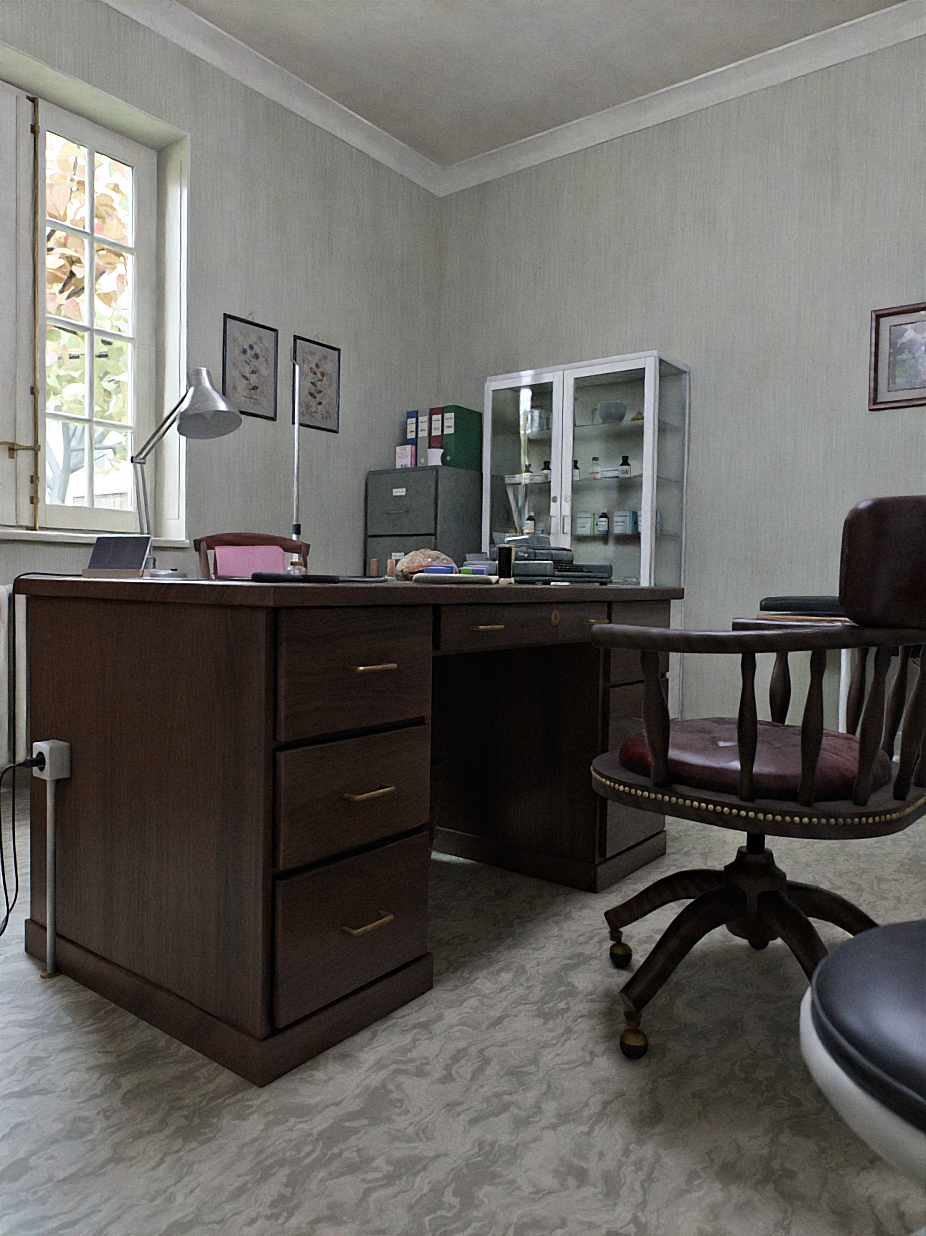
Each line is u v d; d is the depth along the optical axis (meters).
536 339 4.481
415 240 4.710
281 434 4.009
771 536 3.756
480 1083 1.327
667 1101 1.289
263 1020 1.314
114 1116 1.231
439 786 2.300
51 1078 1.321
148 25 3.392
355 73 3.852
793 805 1.286
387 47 3.660
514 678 2.289
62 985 1.620
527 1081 1.334
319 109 4.079
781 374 3.719
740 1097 1.302
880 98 3.463
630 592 2.162
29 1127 1.204
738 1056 1.415
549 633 1.902
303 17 3.473
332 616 1.375
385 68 3.811
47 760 1.618
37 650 1.719
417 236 4.722
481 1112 1.255
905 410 3.425
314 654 1.347
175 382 3.629
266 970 1.315
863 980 0.586
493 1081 1.333
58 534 3.151
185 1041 1.417
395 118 4.223
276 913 1.317
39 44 3.069
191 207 3.586
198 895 1.402
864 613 1.207
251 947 1.321
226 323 3.724
